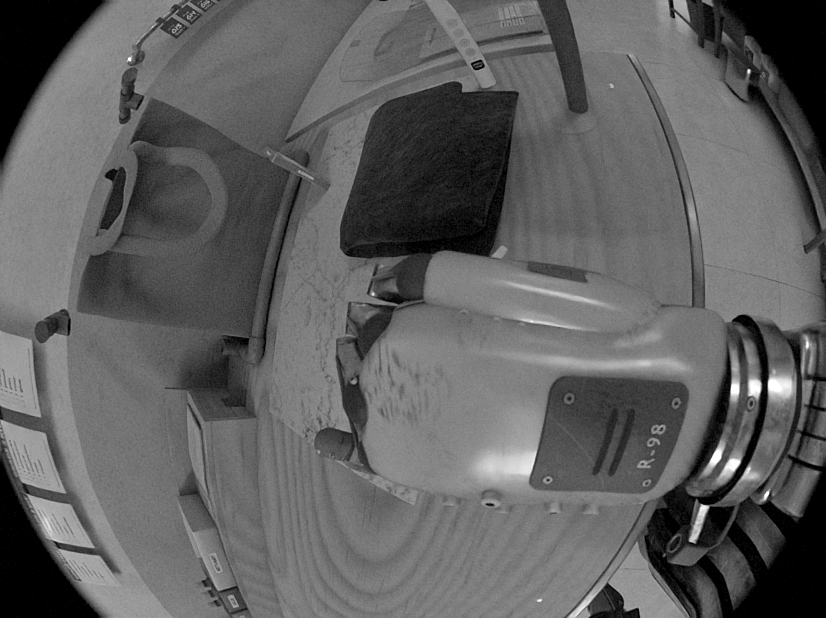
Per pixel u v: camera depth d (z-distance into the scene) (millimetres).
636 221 153
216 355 486
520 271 68
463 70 261
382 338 75
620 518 123
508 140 208
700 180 534
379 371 75
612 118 162
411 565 208
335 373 295
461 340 67
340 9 507
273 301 396
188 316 299
